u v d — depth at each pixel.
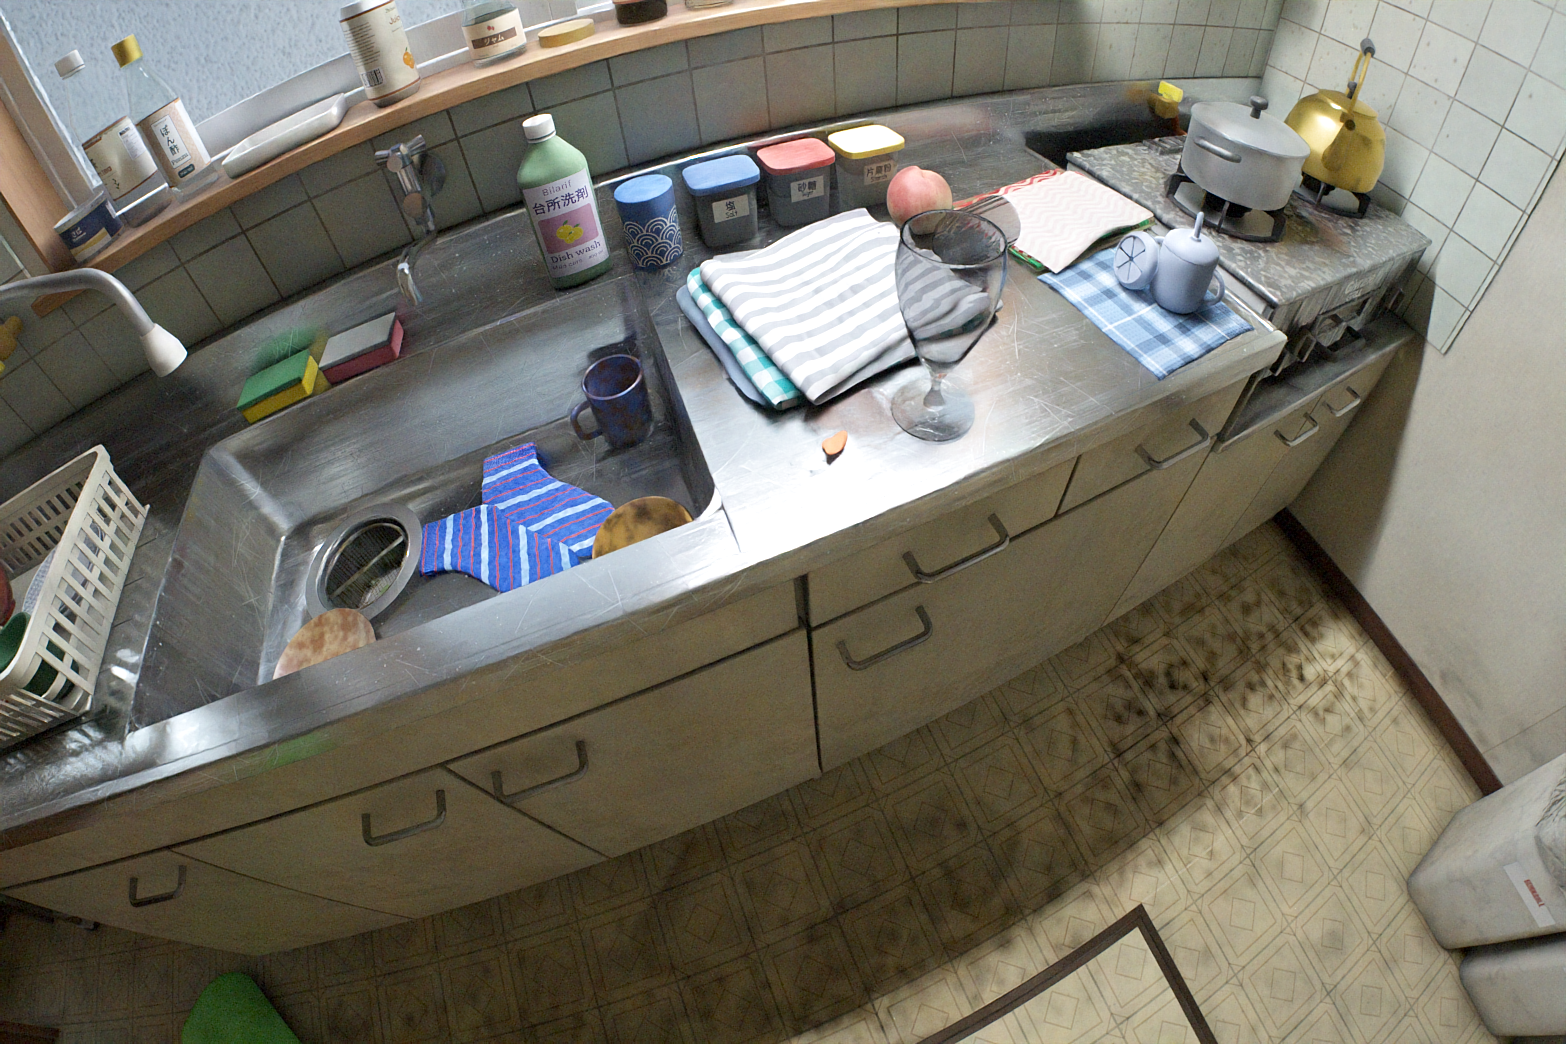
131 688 0.414
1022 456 0.512
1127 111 0.946
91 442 0.587
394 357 0.681
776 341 0.569
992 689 1.179
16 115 0.386
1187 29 0.866
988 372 0.584
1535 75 0.498
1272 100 0.992
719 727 0.695
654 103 0.695
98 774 0.357
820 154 0.733
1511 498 0.739
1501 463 0.748
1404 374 0.914
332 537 0.735
